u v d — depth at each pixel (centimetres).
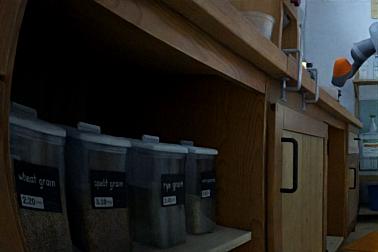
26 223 15.5
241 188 66.6
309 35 361.6
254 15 84.2
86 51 59.1
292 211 79.2
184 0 37.2
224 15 45.4
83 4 36.1
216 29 46.8
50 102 64.2
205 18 42.7
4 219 8.1
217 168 68.9
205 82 75.6
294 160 71.9
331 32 357.9
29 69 56.4
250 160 68.2
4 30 12.6
